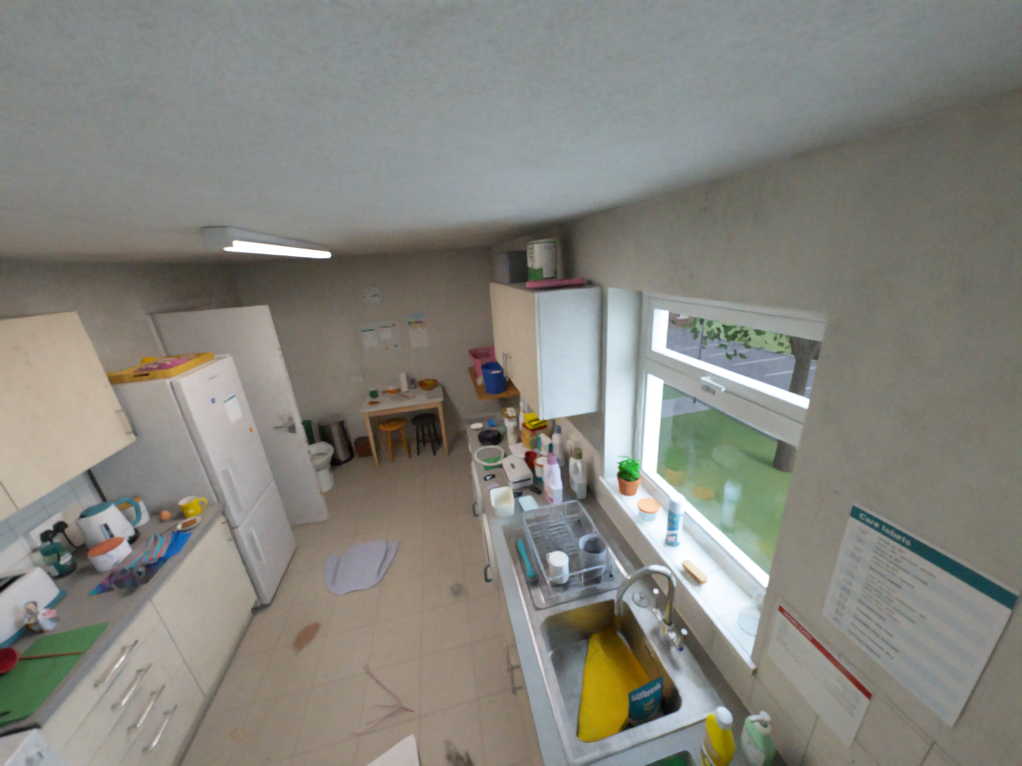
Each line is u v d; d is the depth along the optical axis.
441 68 0.304
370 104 0.361
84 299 2.058
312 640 2.210
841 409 0.676
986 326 0.481
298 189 0.699
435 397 3.996
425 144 0.492
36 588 1.441
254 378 2.769
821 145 0.636
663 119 0.458
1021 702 0.494
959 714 0.562
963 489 0.525
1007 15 0.279
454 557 2.767
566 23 0.256
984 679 0.528
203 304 3.129
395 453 4.380
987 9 0.269
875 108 0.467
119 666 1.400
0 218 0.760
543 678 1.126
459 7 0.232
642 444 1.740
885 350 0.595
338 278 3.891
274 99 0.336
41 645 1.322
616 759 0.933
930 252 0.525
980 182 0.468
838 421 0.684
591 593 1.404
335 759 1.660
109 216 0.826
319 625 2.302
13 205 0.658
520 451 2.471
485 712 1.798
